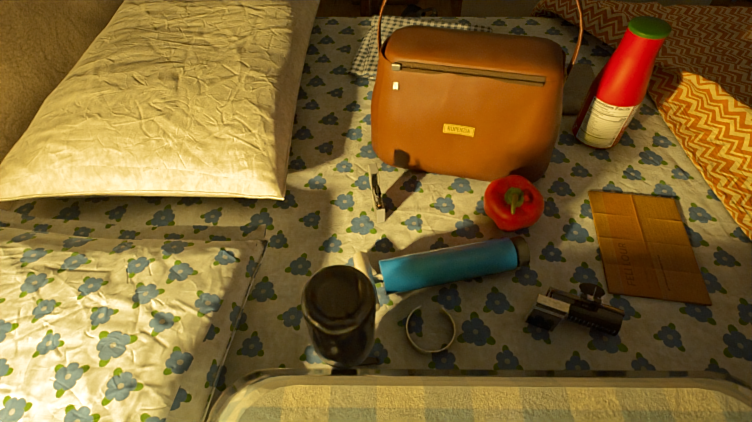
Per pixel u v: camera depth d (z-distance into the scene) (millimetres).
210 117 637
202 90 668
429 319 546
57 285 467
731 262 581
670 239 603
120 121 627
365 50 924
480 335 530
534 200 580
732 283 562
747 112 663
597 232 615
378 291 573
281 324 549
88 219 670
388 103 621
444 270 544
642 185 672
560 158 715
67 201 695
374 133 698
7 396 388
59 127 631
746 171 658
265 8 832
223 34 784
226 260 508
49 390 387
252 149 618
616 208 641
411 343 516
